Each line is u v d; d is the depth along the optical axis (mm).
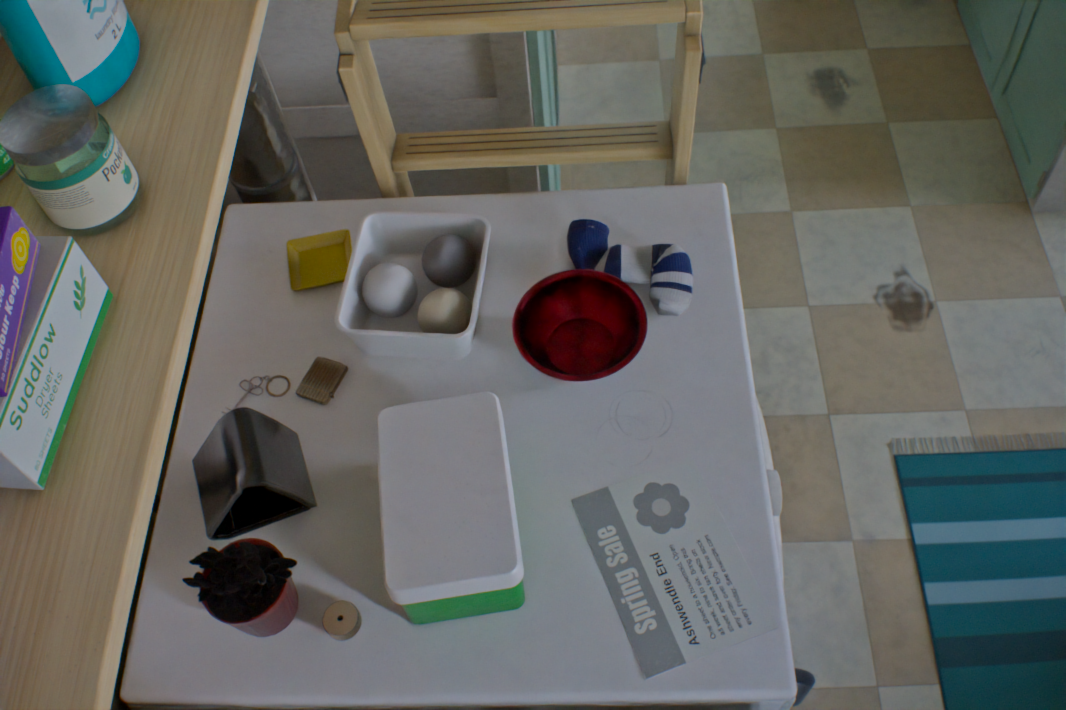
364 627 1050
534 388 1197
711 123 2759
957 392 2241
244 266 1335
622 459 1136
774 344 2347
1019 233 2473
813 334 2355
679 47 1222
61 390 715
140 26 972
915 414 2219
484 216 1354
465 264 1242
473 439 1029
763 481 1109
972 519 2068
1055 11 2273
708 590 1044
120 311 778
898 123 2707
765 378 2298
